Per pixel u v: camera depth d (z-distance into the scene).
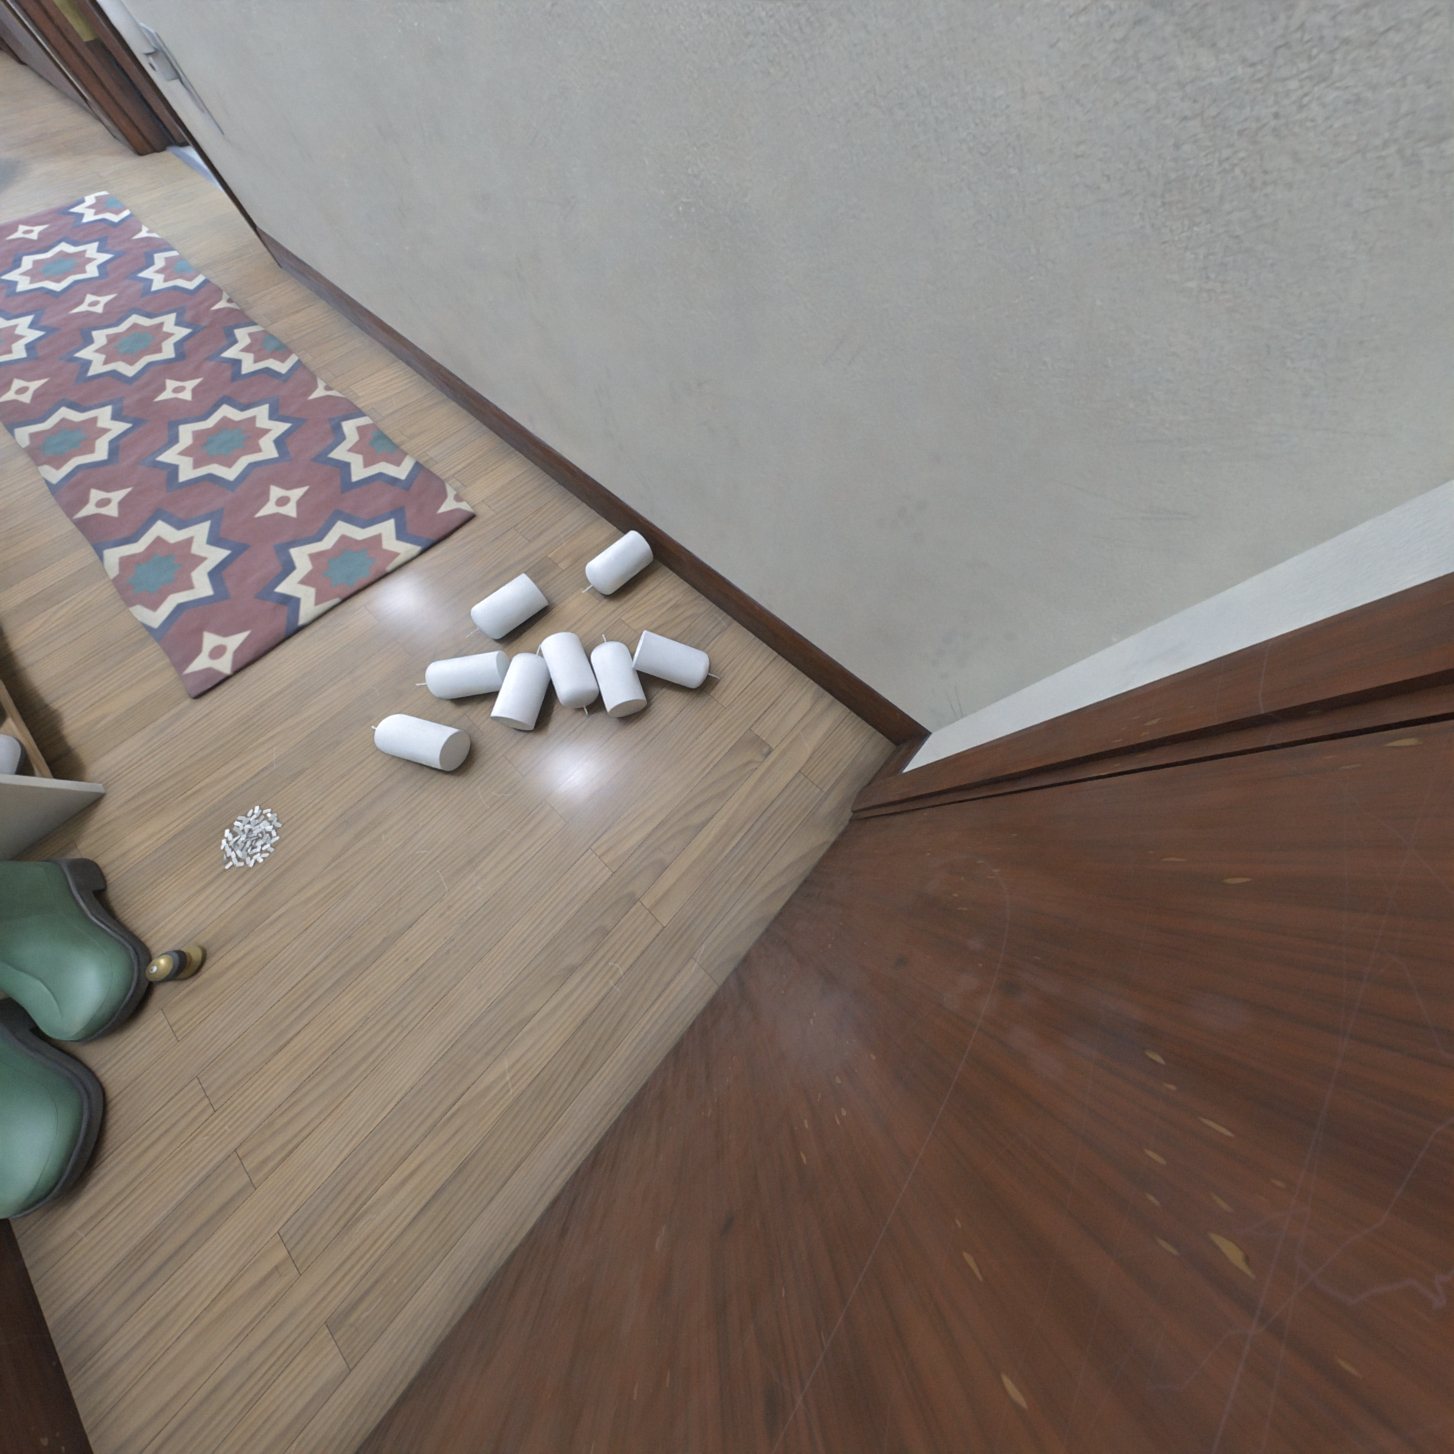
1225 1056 0.115
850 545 0.469
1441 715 0.131
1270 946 0.124
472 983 0.573
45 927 0.537
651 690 0.729
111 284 1.147
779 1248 0.187
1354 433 0.200
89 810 0.653
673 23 0.264
